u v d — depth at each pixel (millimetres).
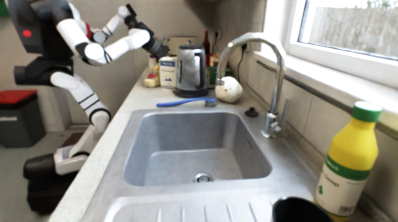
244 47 1024
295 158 539
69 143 2124
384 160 357
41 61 1138
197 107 842
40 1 915
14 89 2125
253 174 619
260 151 577
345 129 329
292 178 470
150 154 805
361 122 307
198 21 2059
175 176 708
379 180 366
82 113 2474
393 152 341
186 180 692
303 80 552
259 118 755
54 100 2203
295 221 321
